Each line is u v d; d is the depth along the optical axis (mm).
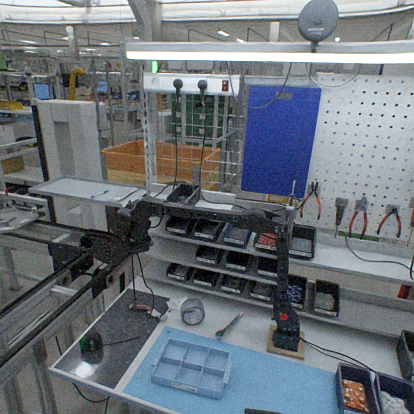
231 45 1113
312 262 1295
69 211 2514
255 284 1560
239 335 1361
